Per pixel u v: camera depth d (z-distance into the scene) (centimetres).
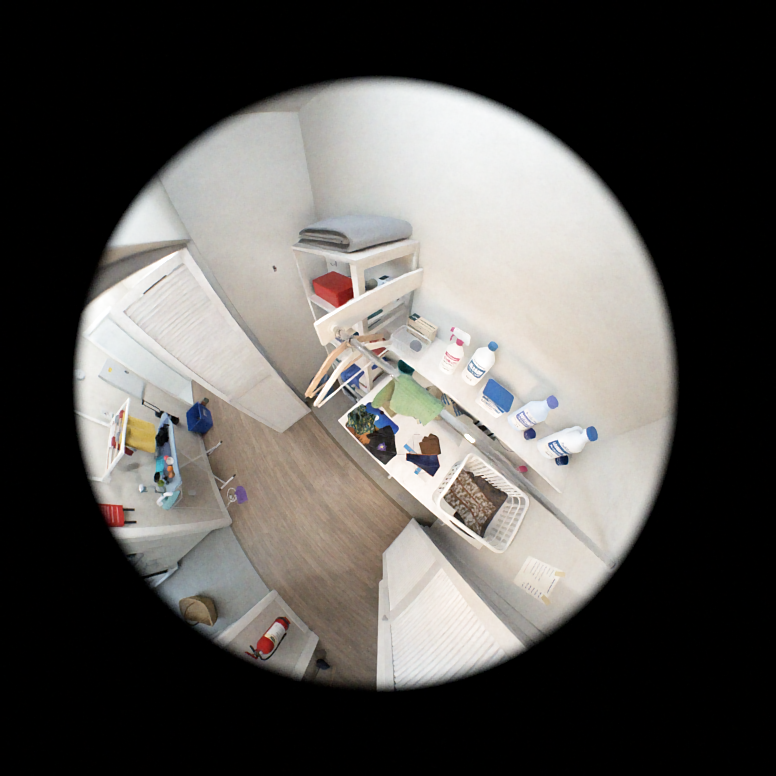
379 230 48.7
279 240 84.6
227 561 106.1
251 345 100.7
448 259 59.0
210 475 156.8
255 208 59.3
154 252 13.7
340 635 73.8
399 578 71.9
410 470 95.2
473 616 22.6
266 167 44.9
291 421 196.3
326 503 156.7
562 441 46.1
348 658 56.2
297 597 96.4
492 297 56.2
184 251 38.7
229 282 78.4
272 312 118.2
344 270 115.1
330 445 190.8
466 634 18.2
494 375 80.0
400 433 107.4
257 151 35.1
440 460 97.0
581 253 22.2
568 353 42.1
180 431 150.1
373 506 155.4
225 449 182.7
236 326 84.2
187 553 96.9
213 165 27.6
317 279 90.0
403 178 42.2
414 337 92.0
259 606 68.7
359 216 54.8
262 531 134.0
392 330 125.4
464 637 17.7
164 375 191.6
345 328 61.4
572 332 37.3
